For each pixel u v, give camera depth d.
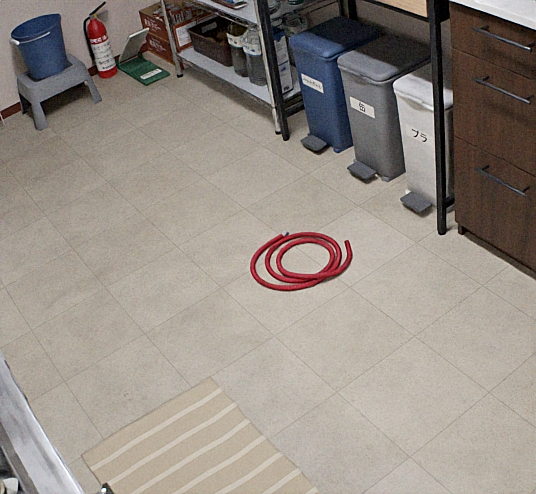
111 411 2.161
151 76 3.834
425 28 2.769
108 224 2.896
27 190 3.199
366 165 2.861
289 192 2.868
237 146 3.185
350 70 2.610
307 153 3.059
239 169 3.045
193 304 2.468
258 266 2.564
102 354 2.351
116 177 3.153
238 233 2.722
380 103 2.600
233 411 2.088
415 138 2.526
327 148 3.065
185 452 2.005
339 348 2.220
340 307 2.352
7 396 1.095
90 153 3.351
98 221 2.923
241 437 2.015
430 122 2.410
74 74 3.613
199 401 2.137
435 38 2.084
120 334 2.410
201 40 3.584
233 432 2.033
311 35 2.859
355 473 1.876
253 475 1.915
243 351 2.272
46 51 3.483
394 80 2.556
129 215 2.919
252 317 2.379
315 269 2.507
